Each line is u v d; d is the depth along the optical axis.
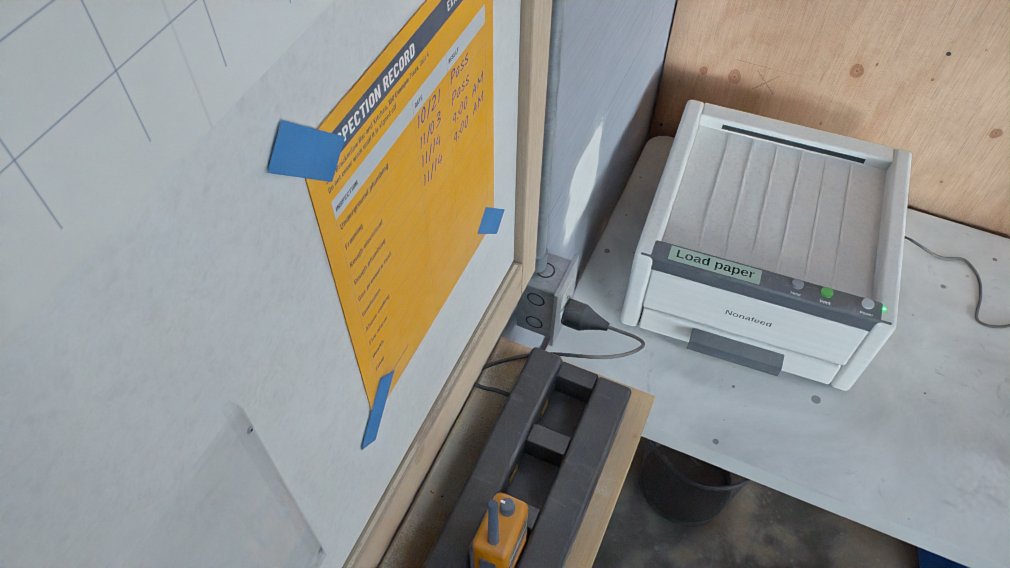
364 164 0.432
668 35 1.396
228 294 0.355
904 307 1.307
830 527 1.839
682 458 1.934
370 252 0.480
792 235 1.184
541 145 0.736
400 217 0.505
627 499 1.877
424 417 0.722
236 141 0.322
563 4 0.660
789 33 1.291
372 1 0.384
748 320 1.154
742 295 1.120
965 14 1.154
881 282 1.104
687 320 1.211
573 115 0.929
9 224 0.233
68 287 0.264
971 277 1.344
